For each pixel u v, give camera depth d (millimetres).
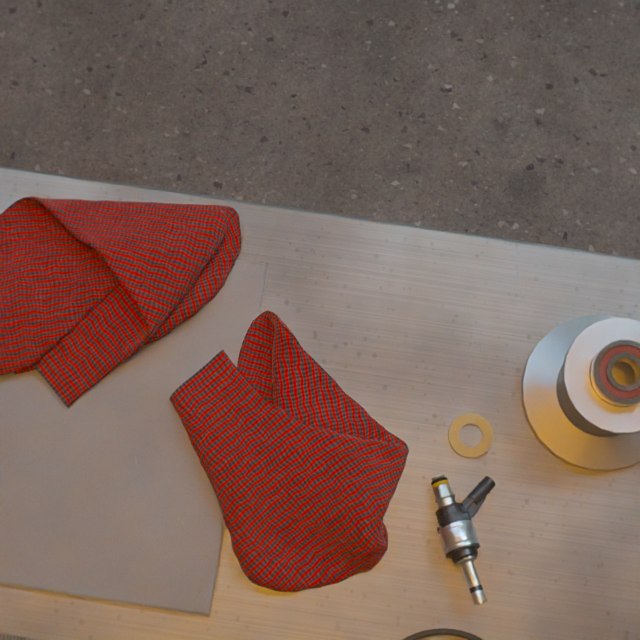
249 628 731
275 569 727
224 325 763
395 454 738
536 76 1763
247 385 742
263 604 734
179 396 744
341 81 1757
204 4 1778
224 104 1748
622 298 773
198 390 744
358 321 768
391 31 1774
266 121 1744
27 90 1749
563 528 745
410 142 1741
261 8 1778
